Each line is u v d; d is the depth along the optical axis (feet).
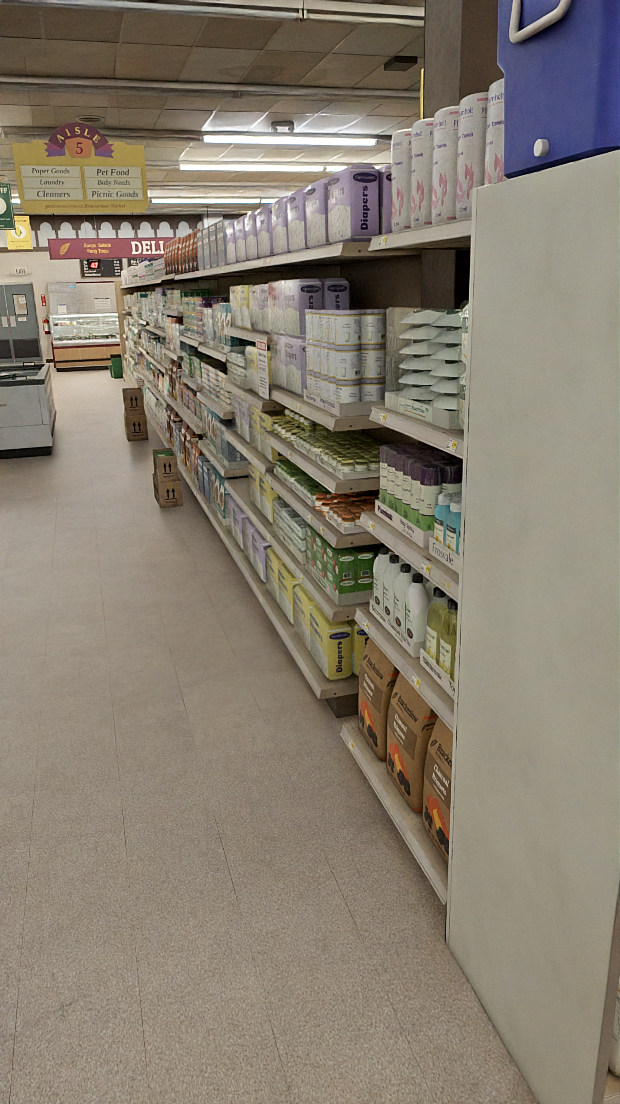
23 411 28.147
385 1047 6.060
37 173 22.999
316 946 7.009
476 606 5.647
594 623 4.288
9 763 9.898
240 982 6.667
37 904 7.589
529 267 4.502
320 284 10.906
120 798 9.146
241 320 15.394
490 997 6.192
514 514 4.981
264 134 33.647
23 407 28.106
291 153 39.261
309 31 20.696
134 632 13.615
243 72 24.406
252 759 9.830
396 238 7.328
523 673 5.102
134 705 11.202
